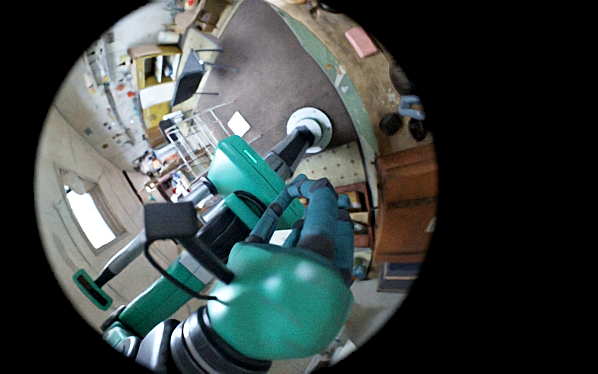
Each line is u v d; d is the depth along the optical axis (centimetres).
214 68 108.7
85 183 95.7
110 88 91.8
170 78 153.7
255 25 45.5
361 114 28.9
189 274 18.3
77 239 39.0
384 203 16.9
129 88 127.7
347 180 92.8
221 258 21.1
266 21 38.1
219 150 24.8
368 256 35.8
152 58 98.9
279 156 62.8
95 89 62.1
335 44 10.1
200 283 18.3
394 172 12.8
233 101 127.4
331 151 91.6
